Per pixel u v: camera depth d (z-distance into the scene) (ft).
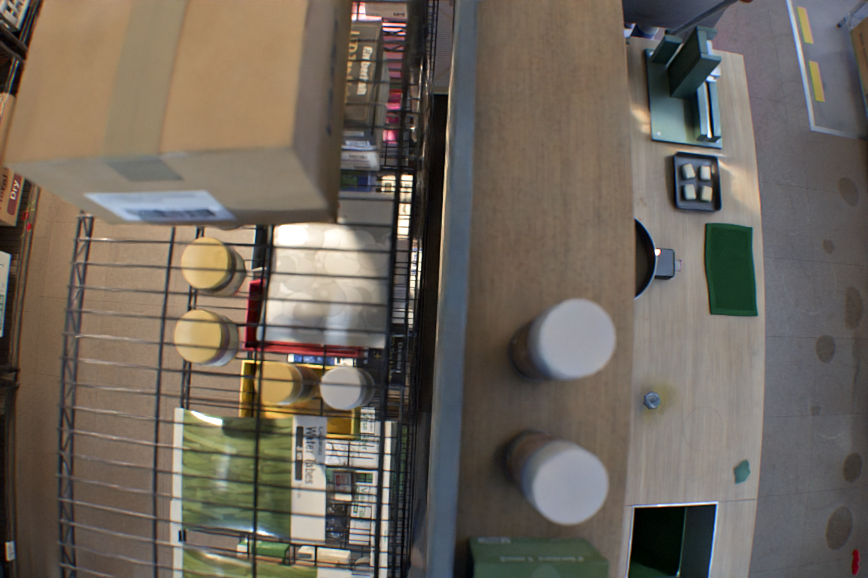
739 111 4.456
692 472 4.049
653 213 4.324
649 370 4.158
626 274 2.325
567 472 1.580
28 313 7.228
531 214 2.358
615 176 2.383
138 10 1.409
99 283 7.291
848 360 7.158
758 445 4.073
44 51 1.398
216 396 7.094
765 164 7.553
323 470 2.958
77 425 7.017
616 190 2.374
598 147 2.401
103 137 1.357
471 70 1.606
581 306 1.645
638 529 5.959
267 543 4.050
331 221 1.968
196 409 7.068
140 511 6.867
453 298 1.515
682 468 4.054
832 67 7.814
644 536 5.772
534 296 2.312
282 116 1.361
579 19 2.490
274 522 2.857
